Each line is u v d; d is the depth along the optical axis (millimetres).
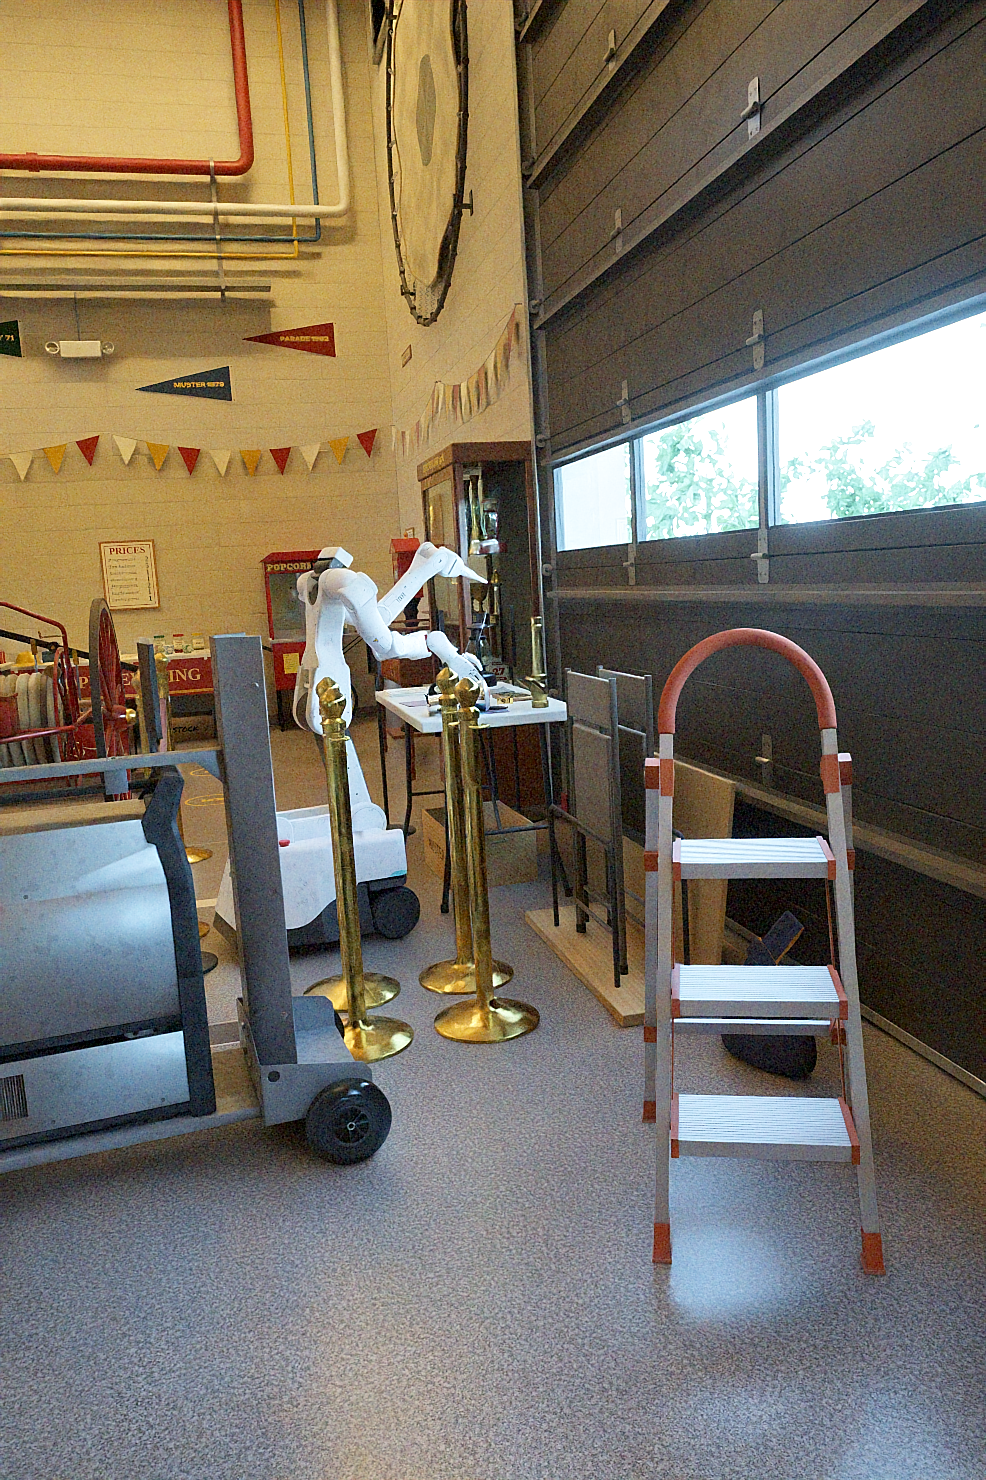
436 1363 1741
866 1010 2910
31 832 2176
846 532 2802
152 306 9227
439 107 6866
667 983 2017
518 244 5586
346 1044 2888
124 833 2229
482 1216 2133
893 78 2455
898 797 2685
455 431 7396
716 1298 1857
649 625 4160
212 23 9063
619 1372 1699
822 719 2029
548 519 5343
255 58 9177
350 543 9884
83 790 2297
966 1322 1765
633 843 3730
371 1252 2039
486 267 6235
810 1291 1861
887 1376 1659
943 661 2468
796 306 2937
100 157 8834
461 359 7044
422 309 8105
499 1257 2002
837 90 2640
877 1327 1765
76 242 9023
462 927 3367
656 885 2212
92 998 2222
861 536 2738
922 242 2408
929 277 2396
